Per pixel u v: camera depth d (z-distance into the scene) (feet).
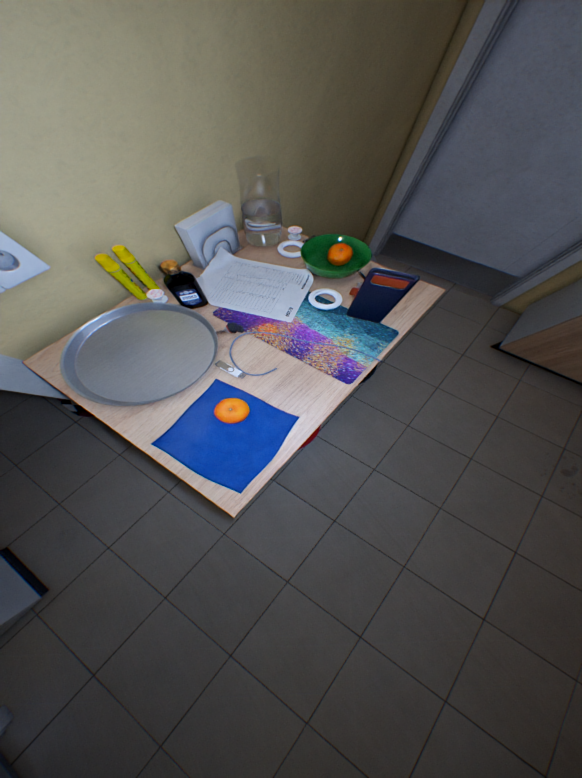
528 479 3.472
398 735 2.443
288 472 3.497
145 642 2.726
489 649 2.714
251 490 1.283
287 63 1.526
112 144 1.207
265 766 2.354
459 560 3.063
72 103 1.025
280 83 1.583
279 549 3.103
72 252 1.417
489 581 2.975
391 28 1.893
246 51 1.330
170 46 1.111
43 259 1.340
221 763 2.361
